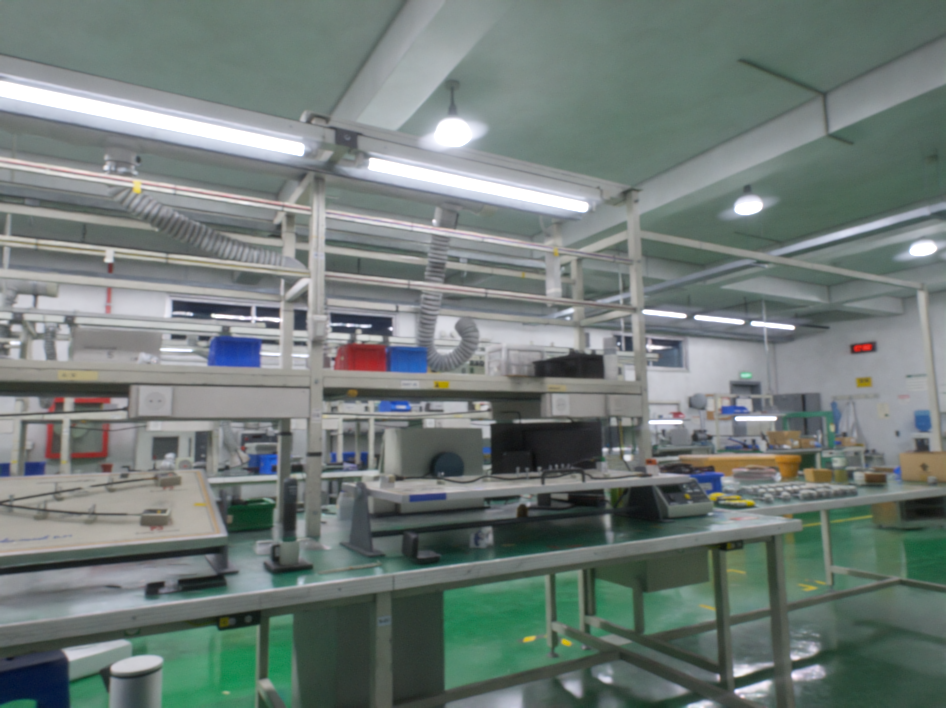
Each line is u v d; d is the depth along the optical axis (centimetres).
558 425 253.8
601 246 291.7
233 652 324.9
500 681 239.8
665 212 597.7
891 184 616.6
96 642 115.4
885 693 262.0
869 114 418.6
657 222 717.9
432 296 257.2
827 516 430.2
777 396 1324.7
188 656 320.2
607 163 557.2
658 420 1156.6
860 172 586.2
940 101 401.2
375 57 383.5
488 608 398.5
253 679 288.4
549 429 253.1
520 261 306.4
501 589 446.2
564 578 476.4
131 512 137.9
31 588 130.1
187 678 290.9
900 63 403.1
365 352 232.1
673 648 271.2
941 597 406.5
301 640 239.9
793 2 350.2
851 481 351.6
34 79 146.1
